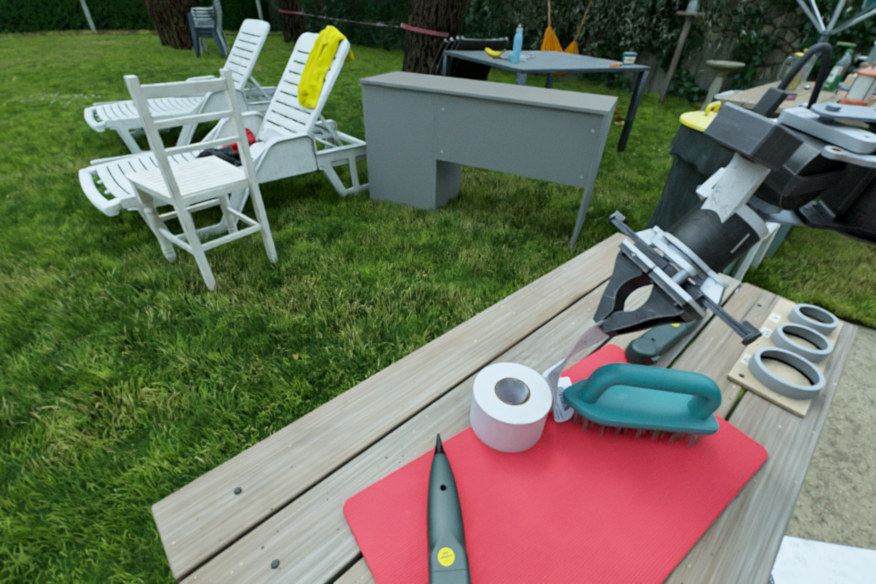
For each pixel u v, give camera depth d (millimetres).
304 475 396
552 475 402
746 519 381
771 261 2253
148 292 1809
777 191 305
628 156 3857
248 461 405
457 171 2723
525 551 345
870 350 1707
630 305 648
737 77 5835
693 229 328
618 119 5093
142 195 1786
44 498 1078
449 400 478
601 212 2664
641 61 6714
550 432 443
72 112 4190
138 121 3097
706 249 322
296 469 401
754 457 429
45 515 1044
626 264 376
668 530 365
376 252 2156
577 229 2215
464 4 6143
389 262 2104
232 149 2397
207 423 1282
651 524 368
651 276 346
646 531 363
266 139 2541
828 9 4953
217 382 1417
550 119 1982
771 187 309
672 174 1546
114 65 6795
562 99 2025
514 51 3168
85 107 4413
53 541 977
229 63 3737
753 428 465
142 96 1350
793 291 2029
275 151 2284
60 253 1969
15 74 5786
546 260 2167
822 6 5034
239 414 1276
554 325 599
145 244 2040
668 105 6044
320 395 1341
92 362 1469
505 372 444
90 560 968
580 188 3068
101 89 5225
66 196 2522
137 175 1755
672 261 370
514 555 342
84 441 1212
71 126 3761
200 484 384
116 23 12525
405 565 333
